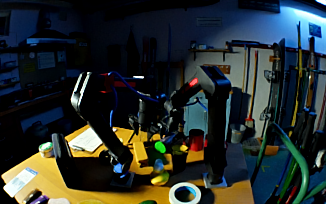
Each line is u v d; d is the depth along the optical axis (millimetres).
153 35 2289
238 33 1889
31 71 1745
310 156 316
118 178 514
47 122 2104
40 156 629
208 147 514
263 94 1979
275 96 1688
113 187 508
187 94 595
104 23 2504
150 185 529
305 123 353
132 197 468
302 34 1540
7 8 1073
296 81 1666
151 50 2317
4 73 1311
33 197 362
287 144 372
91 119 397
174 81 2377
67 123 2192
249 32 1833
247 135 2205
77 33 2367
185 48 2186
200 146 744
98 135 428
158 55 2349
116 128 1023
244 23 1822
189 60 2218
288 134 1804
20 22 1396
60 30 2168
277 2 1542
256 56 1852
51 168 560
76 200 420
